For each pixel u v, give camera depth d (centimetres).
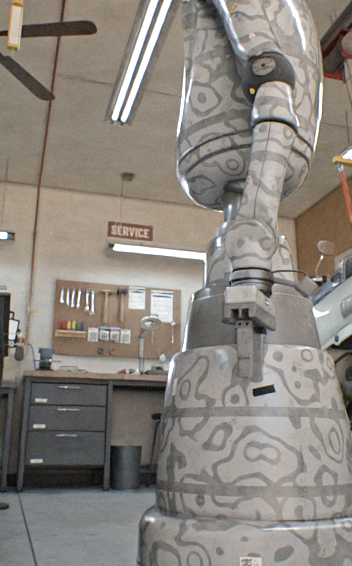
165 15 273.9
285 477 86.1
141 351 526.7
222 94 106.1
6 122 435.0
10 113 423.0
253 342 86.6
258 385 91.1
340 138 453.1
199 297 105.4
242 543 79.1
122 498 375.8
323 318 259.6
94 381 451.6
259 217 87.8
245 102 105.4
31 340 503.1
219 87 106.2
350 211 256.2
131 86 329.6
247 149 106.3
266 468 86.4
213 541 79.3
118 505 335.0
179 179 120.6
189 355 99.2
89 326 517.4
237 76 105.6
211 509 86.7
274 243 86.5
